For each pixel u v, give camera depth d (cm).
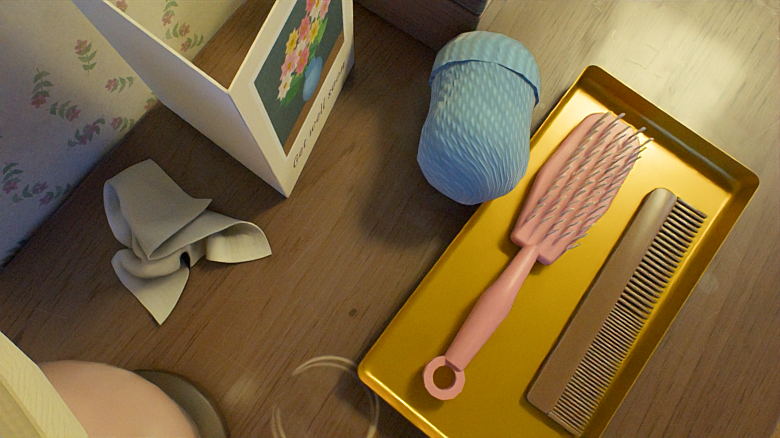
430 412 31.9
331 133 35.8
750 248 35.2
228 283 33.3
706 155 35.9
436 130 29.6
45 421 9.0
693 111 37.3
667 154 36.3
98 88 31.6
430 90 36.9
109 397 20.0
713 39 38.7
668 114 35.2
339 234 34.3
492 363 32.7
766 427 32.7
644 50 38.3
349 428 31.6
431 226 34.7
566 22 38.5
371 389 30.5
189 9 34.4
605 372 32.5
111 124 34.6
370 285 33.6
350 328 33.0
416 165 35.6
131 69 33.1
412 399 32.0
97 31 28.9
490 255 34.2
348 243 34.2
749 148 36.9
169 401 22.8
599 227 34.9
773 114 37.5
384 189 35.1
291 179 33.5
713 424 32.6
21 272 32.9
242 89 20.3
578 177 32.6
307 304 33.2
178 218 32.4
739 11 39.3
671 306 33.2
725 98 37.7
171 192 33.8
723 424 32.6
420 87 36.9
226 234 33.9
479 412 32.0
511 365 32.7
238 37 37.1
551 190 33.5
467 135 28.7
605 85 36.7
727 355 33.6
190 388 30.4
